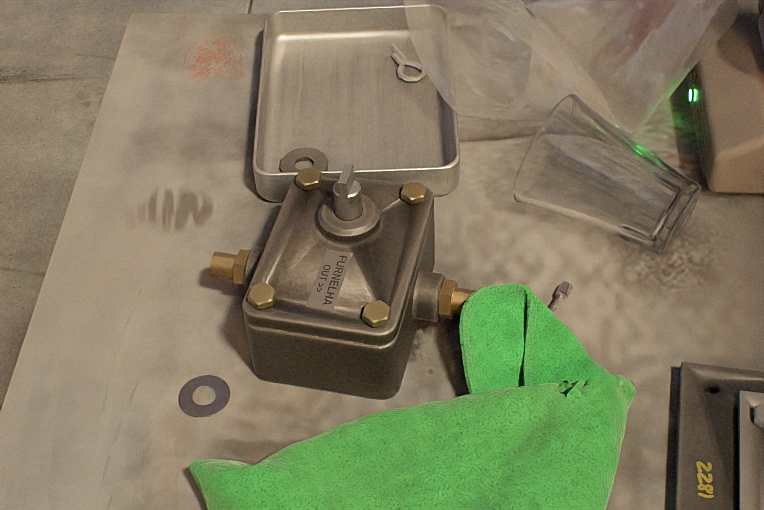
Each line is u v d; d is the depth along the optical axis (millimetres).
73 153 2029
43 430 541
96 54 2211
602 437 499
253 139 668
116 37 2244
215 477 493
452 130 654
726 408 523
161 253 612
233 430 537
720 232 607
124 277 602
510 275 593
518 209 623
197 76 708
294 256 543
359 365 528
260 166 641
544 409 509
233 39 731
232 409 544
